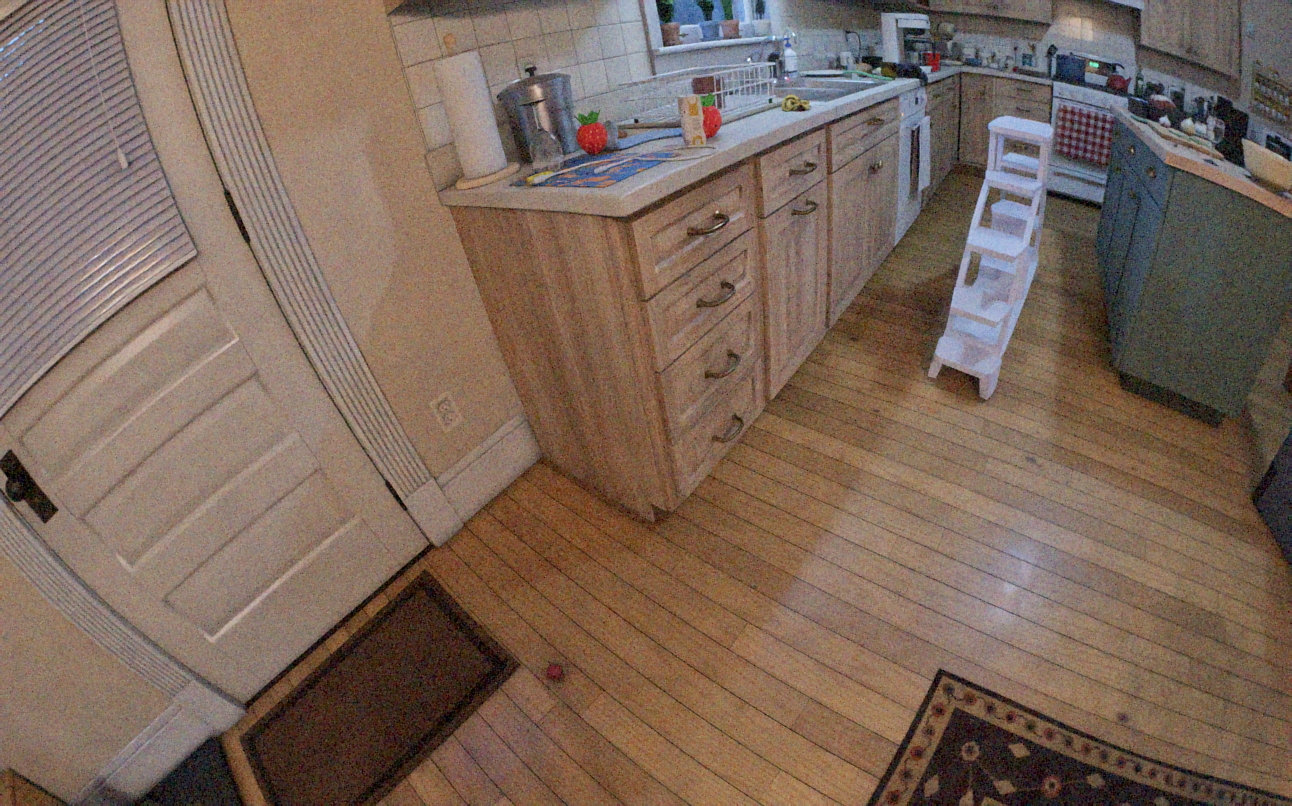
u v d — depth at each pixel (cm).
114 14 38.3
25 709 40.7
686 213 90.6
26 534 47.8
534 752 90.7
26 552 47.8
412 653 113.0
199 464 83.9
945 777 68.1
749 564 120.4
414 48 91.8
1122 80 206.5
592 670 105.1
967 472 125.8
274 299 89.3
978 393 148.9
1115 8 186.8
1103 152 227.2
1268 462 80.9
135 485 71.9
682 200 88.4
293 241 87.2
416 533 136.7
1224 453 93.9
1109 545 92.8
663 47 143.6
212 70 60.5
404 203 105.9
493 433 148.2
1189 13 126.7
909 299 201.6
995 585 97.6
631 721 94.0
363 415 112.4
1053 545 99.7
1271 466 67.9
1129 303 123.1
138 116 52.3
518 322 121.8
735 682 97.1
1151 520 92.0
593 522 140.4
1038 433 129.0
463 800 82.2
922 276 215.6
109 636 65.3
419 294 116.9
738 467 146.8
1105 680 68.5
